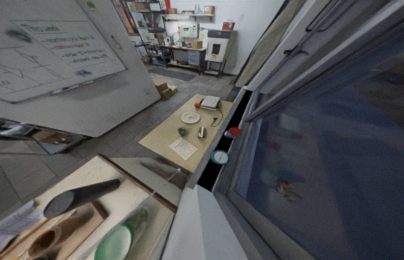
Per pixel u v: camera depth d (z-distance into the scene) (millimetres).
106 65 1036
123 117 1596
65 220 298
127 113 1619
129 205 362
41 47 681
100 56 958
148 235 312
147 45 3444
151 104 1994
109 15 866
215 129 790
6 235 281
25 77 692
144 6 2322
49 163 1194
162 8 2321
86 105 1088
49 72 764
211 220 156
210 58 2610
